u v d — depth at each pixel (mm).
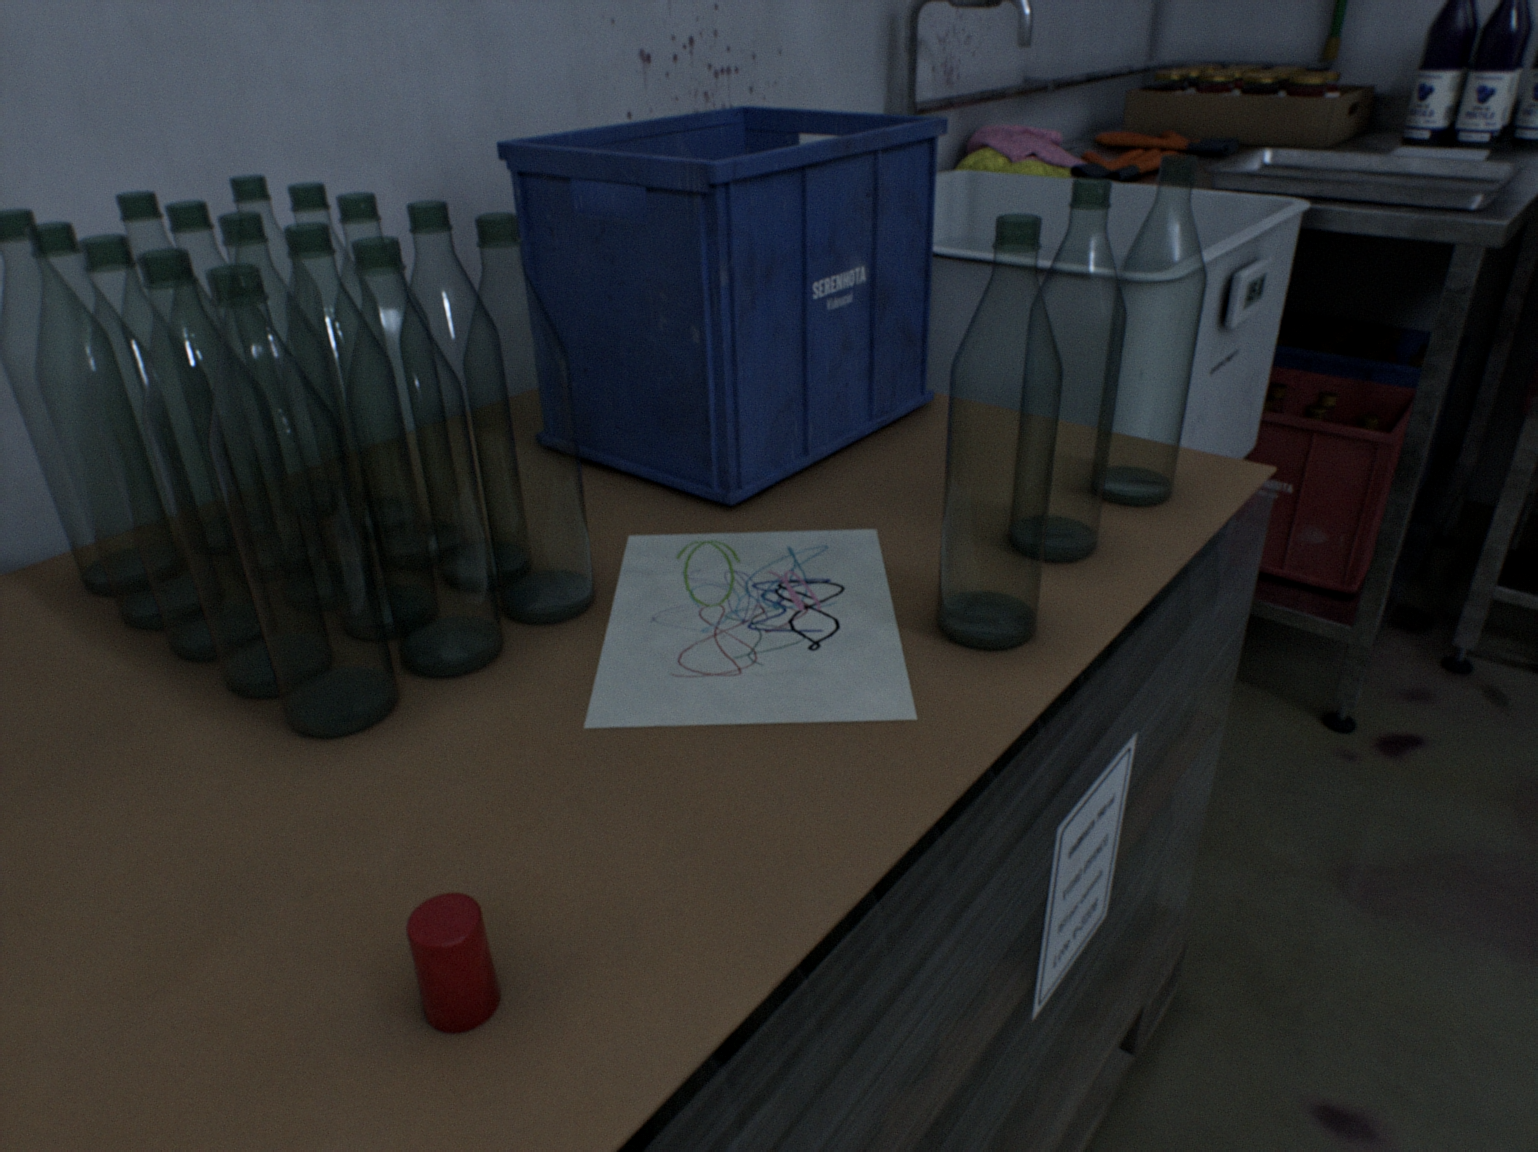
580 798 647
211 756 691
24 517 963
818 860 597
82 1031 509
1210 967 1449
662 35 1375
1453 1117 1253
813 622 816
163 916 572
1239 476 1034
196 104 978
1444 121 2033
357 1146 455
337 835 623
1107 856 949
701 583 873
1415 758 1820
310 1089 479
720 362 931
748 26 1489
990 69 2004
